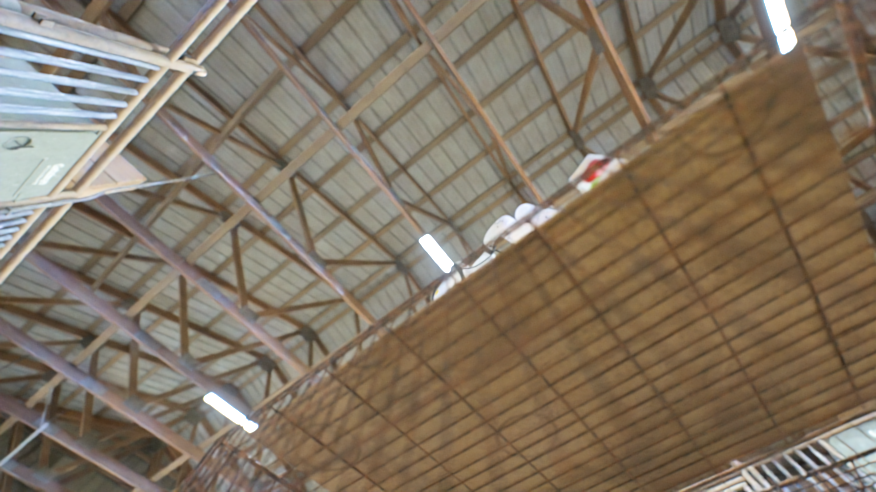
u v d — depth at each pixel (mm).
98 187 2094
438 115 4561
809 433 108
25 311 4955
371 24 3796
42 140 1432
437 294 1157
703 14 4455
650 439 646
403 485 215
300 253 3453
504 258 496
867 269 509
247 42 3663
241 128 4002
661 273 211
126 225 3327
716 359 573
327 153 4565
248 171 4479
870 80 405
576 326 546
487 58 4244
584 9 2733
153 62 1401
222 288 5505
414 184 4897
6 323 3883
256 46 3700
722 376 588
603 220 477
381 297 6100
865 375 589
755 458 112
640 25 4389
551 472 681
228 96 3926
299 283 5761
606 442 649
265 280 5537
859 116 4437
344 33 3790
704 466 677
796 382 594
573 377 587
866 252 499
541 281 514
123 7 3279
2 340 5271
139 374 6274
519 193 5085
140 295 5279
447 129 4648
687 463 673
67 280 3631
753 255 177
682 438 646
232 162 4371
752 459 112
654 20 4341
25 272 4685
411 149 4750
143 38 3432
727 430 638
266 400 4395
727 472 114
